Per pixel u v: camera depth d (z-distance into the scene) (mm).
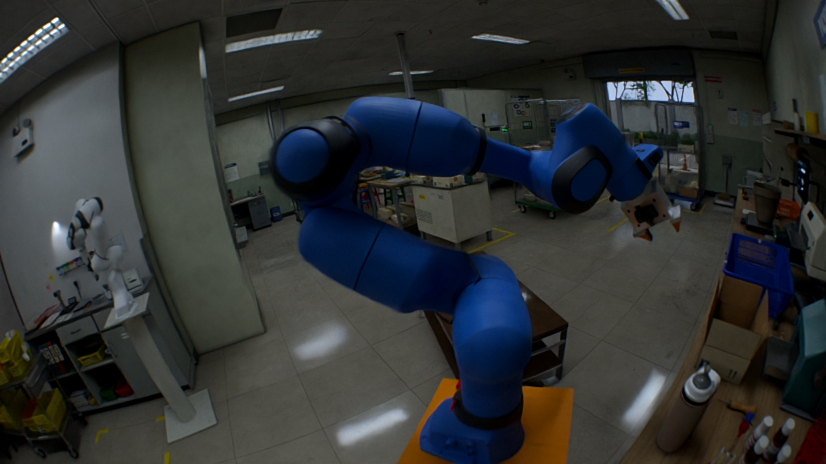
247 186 7007
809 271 356
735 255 894
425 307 489
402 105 428
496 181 6963
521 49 5380
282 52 3539
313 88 6729
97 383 1529
